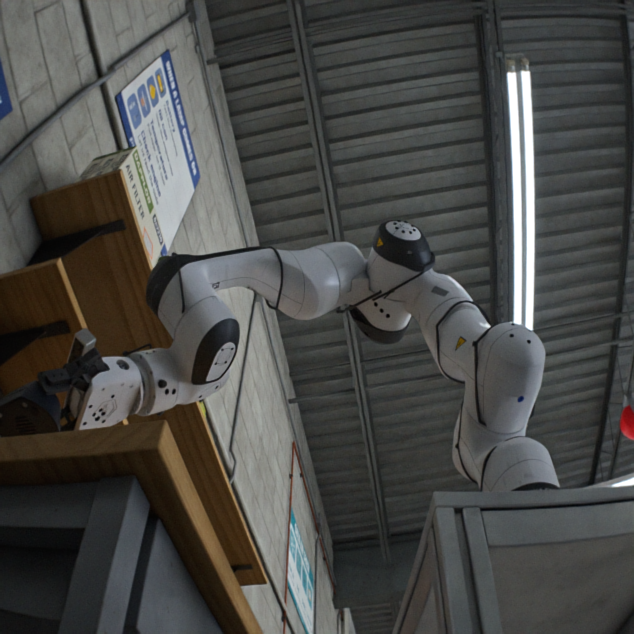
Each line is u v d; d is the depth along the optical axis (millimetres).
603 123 3772
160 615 559
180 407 1655
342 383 5013
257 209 4162
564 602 559
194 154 2856
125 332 1523
